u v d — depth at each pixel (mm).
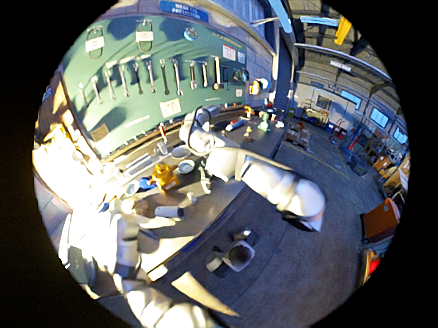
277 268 530
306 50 2469
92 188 300
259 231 902
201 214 314
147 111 491
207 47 484
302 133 2390
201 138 200
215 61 619
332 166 1571
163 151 562
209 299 333
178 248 215
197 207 335
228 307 257
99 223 189
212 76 700
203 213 317
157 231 249
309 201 104
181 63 460
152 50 274
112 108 303
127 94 336
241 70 885
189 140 225
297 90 4125
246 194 1103
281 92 2325
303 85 3658
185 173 444
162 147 545
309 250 567
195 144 216
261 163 161
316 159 1814
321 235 643
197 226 280
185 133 229
